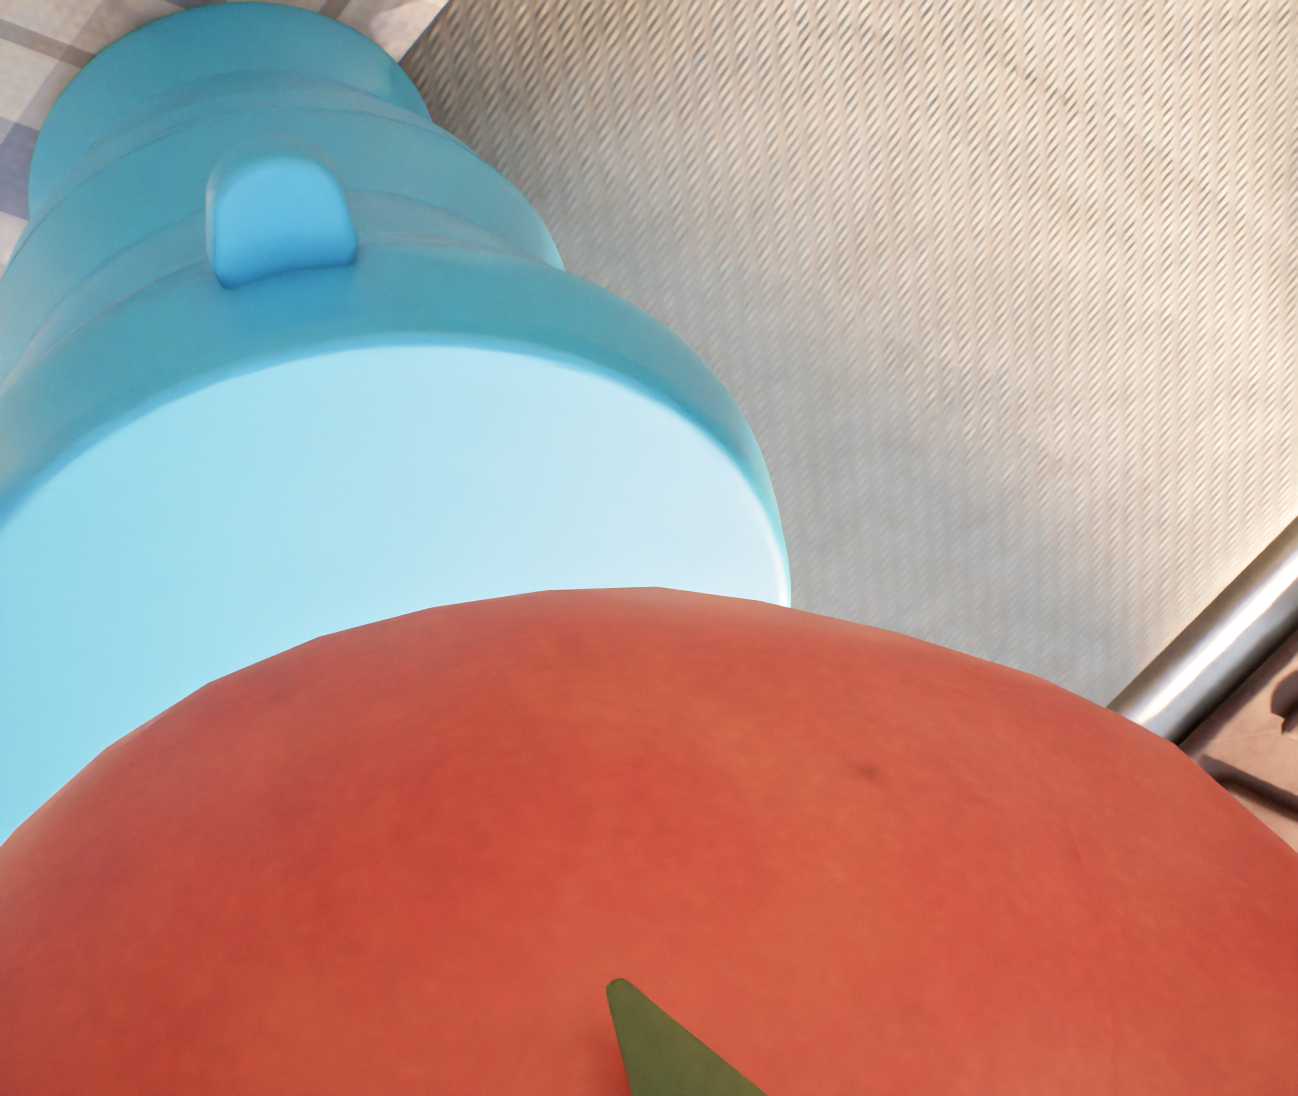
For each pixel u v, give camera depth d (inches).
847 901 3.16
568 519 11.44
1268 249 16.41
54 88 13.90
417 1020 3.01
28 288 12.41
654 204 15.23
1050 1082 3.12
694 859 3.15
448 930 3.06
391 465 11.06
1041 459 17.00
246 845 3.23
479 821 3.16
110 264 12.01
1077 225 15.98
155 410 10.64
